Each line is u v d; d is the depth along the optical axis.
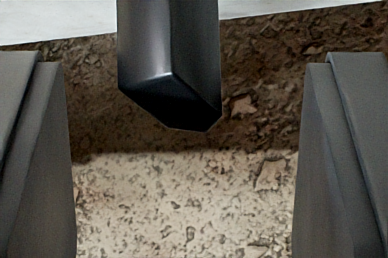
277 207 0.932
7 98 0.090
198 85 0.092
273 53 0.922
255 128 0.936
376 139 0.084
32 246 0.083
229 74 0.948
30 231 0.082
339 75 0.095
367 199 0.078
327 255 0.086
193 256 0.977
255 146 0.936
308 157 0.100
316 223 0.093
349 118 0.087
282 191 0.927
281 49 0.917
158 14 0.093
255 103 0.932
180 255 0.986
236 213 0.952
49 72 0.098
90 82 1.029
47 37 0.404
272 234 0.938
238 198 0.949
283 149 0.918
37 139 0.086
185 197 0.980
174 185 0.985
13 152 0.084
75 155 1.047
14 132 0.087
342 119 0.089
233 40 0.944
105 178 1.029
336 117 0.090
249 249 0.950
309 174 0.099
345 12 0.890
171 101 0.094
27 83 0.093
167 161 0.987
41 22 0.390
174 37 0.091
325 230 0.087
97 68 1.024
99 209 1.036
